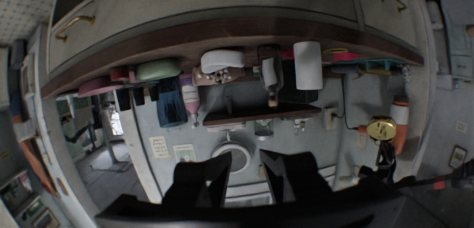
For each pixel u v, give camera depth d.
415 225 0.579
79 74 0.143
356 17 0.187
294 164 0.074
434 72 0.199
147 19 0.158
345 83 0.669
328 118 0.674
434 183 0.135
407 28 0.194
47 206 0.514
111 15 0.144
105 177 2.140
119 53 0.149
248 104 0.654
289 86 0.426
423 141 0.259
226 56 0.203
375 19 0.186
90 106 1.180
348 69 0.419
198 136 0.667
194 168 0.077
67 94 0.178
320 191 0.056
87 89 0.182
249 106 0.656
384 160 0.318
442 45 0.421
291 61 0.397
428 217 0.523
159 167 0.687
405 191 0.230
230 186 0.750
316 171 0.072
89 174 2.144
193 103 0.549
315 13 0.180
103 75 0.192
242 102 0.649
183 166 0.079
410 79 0.279
